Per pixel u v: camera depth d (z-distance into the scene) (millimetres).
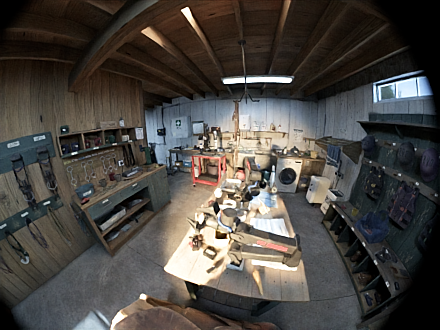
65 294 461
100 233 1038
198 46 1096
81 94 993
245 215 831
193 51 1200
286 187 2492
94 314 435
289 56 1048
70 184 1024
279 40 675
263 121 2805
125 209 1583
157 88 2469
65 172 964
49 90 610
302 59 880
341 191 1350
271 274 421
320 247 1030
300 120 2404
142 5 280
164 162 4456
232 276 452
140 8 290
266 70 1524
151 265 1128
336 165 1267
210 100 3143
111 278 865
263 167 2603
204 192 2854
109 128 1315
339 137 1444
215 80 2246
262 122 2732
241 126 2830
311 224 1458
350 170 1170
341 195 1284
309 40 607
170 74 1623
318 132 2196
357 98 846
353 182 1082
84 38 433
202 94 2944
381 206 505
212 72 1862
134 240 1471
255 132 2976
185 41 985
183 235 1624
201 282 434
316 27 419
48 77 543
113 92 1427
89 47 496
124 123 1743
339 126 1413
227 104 3013
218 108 3139
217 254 587
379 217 475
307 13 336
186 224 1850
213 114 3247
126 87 1618
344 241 867
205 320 219
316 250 1015
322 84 1351
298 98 2249
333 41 473
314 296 536
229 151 2977
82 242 1088
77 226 1063
